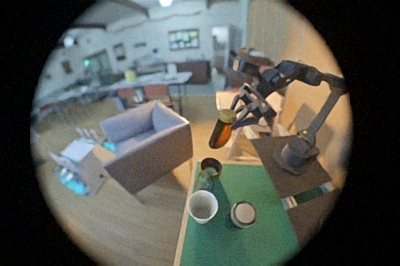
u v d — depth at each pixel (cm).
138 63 440.3
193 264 27.2
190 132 93.1
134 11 295.6
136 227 87.0
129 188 80.0
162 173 96.1
